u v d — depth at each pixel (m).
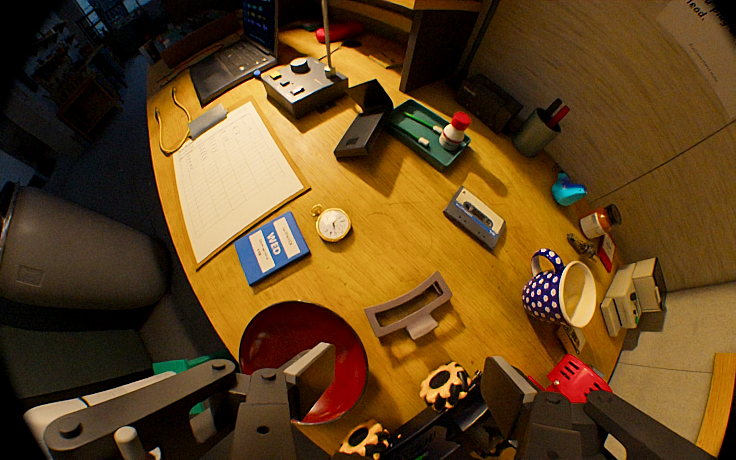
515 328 0.263
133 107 1.213
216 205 0.262
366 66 0.403
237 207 0.266
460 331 0.255
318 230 0.265
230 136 0.302
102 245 0.401
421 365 0.237
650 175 0.202
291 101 0.290
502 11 0.231
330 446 0.188
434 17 0.227
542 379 0.240
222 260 0.245
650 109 0.143
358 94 0.298
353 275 0.263
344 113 0.344
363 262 0.269
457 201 0.301
